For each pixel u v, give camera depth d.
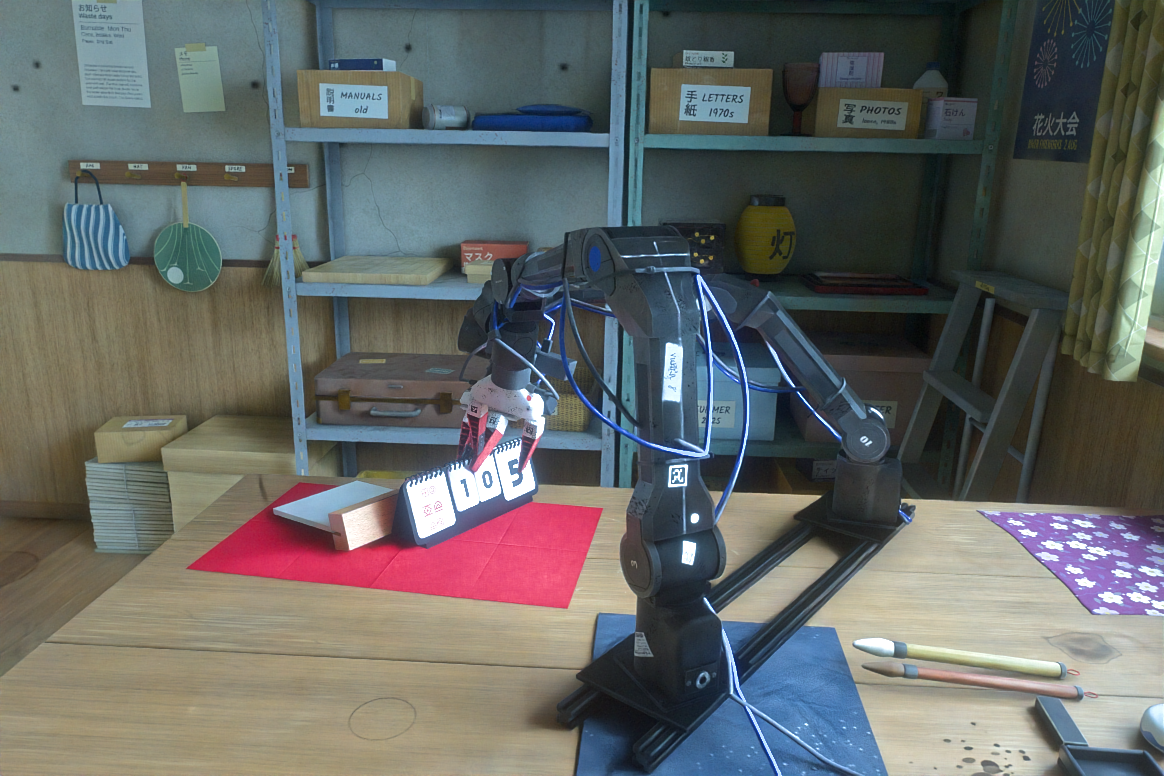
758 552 1.138
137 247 2.605
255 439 2.501
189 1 2.407
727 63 2.110
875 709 0.817
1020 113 1.952
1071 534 1.211
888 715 0.809
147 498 2.569
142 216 2.578
